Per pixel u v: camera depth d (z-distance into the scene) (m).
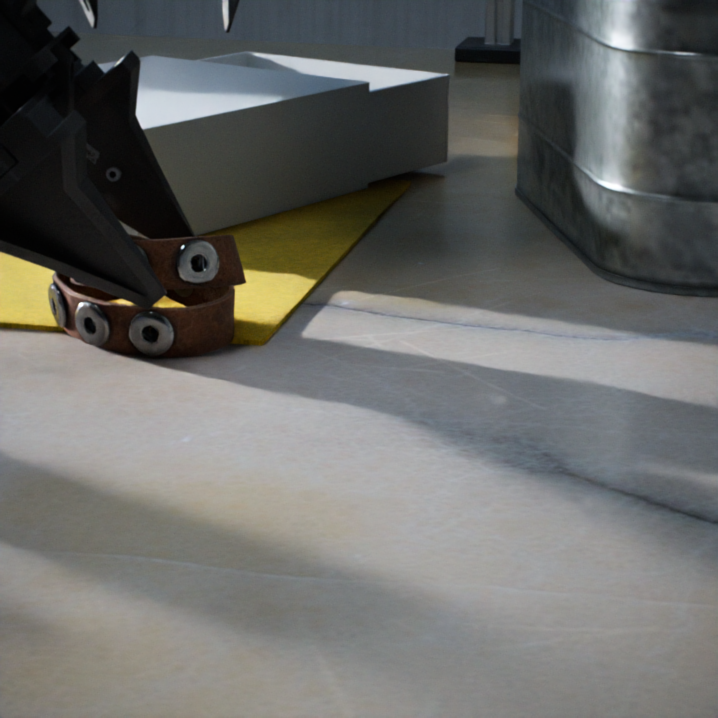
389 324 0.890
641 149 0.937
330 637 0.577
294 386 0.802
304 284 0.944
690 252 0.938
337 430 0.751
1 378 0.806
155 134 0.993
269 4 2.138
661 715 0.535
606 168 0.959
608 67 0.949
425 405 0.781
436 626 0.586
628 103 0.938
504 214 1.102
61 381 0.804
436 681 0.551
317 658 0.564
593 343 0.866
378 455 0.725
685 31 0.913
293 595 0.605
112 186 0.895
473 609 0.597
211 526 0.657
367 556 0.635
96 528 0.655
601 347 0.860
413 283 0.958
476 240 1.043
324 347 0.854
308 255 0.998
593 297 0.938
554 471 0.712
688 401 0.791
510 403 0.785
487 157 1.254
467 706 0.537
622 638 0.580
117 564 0.626
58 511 0.669
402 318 0.899
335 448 0.732
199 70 1.163
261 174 1.067
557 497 0.687
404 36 2.123
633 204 0.947
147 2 2.159
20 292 0.923
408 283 0.958
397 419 0.764
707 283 0.940
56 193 0.810
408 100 1.173
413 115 1.180
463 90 1.495
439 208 1.114
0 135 0.775
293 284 0.944
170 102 1.059
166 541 0.645
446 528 0.659
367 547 0.642
